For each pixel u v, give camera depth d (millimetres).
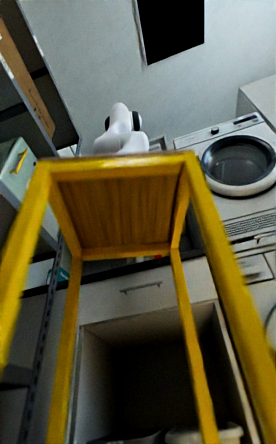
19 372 595
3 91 867
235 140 1215
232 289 313
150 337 1112
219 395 1081
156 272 924
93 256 768
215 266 354
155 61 1919
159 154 524
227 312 317
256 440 577
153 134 2439
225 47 1900
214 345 1098
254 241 870
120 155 522
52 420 495
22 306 1025
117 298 907
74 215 654
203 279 848
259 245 854
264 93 1443
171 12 1692
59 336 885
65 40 1773
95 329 933
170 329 1033
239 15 1750
